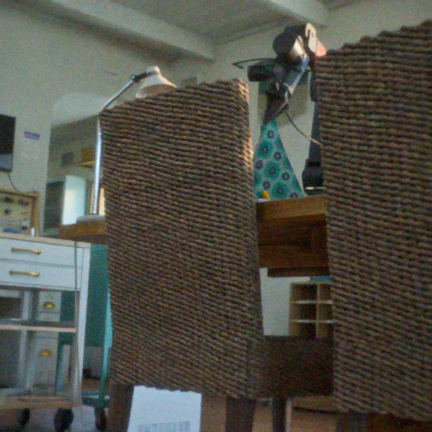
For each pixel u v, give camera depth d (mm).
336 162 1518
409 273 1419
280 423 2404
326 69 1536
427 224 1379
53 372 5701
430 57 1363
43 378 5643
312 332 5808
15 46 6400
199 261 1780
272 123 2070
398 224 1415
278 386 1742
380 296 1466
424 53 1378
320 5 6136
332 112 1525
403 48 1402
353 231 1499
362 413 1478
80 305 3799
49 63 6606
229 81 1718
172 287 1840
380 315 1468
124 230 1958
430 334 1399
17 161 6339
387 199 1431
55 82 6633
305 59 2072
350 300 1510
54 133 9589
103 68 6977
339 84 1510
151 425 3379
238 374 1701
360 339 1507
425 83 1372
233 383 1707
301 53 2047
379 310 1464
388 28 5781
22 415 3969
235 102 1721
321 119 1553
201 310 1782
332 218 1535
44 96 6551
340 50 1504
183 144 1798
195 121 1781
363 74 1473
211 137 1745
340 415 1514
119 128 1961
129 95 7155
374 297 1472
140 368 1916
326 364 1862
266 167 2051
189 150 1786
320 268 2402
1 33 6322
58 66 6664
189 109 1792
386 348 1463
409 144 1403
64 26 6733
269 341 1743
